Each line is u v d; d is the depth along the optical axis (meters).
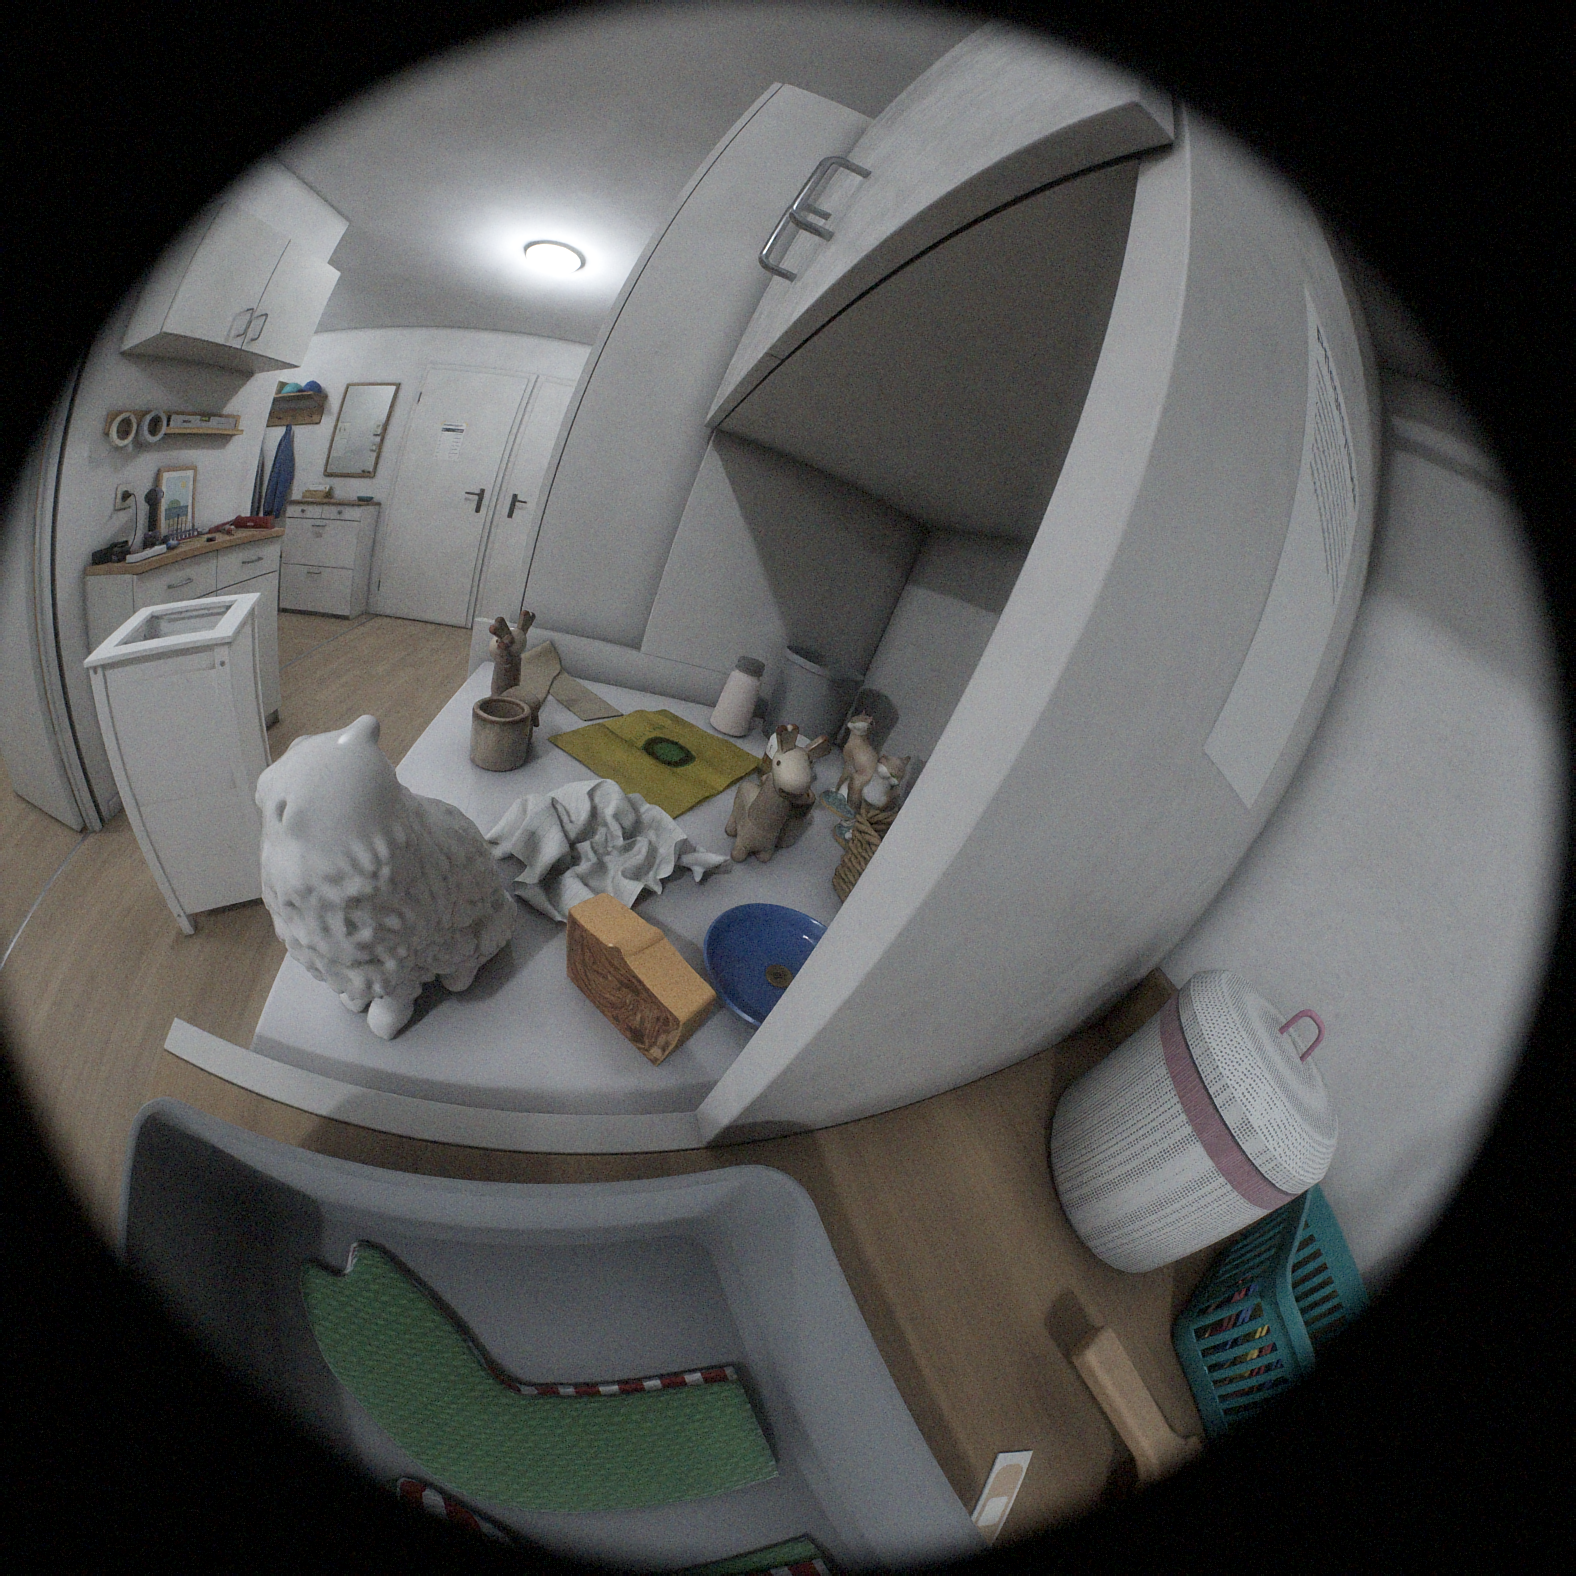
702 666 0.688
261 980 0.576
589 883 0.295
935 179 0.054
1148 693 0.069
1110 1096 0.158
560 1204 0.076
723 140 0.188
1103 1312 0.073
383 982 0.123
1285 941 0.172
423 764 0.334
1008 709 0.068
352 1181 0.050
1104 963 0.168
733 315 0.421
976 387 0.189
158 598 0.402
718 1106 0.143
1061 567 0.059
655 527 0.587
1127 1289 0.081
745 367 0.303
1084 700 0.064
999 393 0.183
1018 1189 0.152
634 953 0.196
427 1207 0.066
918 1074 0.159
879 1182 0.151
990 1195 0.149
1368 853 0.117
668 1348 0.066
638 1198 0.084
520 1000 0.208
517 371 2.034
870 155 0.123
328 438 1.698
